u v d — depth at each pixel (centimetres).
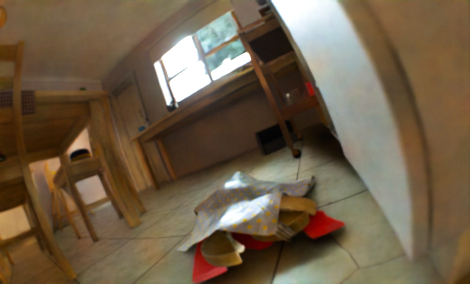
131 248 56.3
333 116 36.7
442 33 6.1
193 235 50.9
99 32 220.1
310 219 35.2
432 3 5.8
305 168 75.5
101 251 59.6
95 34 218.4
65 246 79.7
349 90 16.3
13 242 29.7
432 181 7.7
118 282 33.6
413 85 7.7
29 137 73.3
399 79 8.1
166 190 198.3
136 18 238.8
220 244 34.5
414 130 8.1
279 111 97.9
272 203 36.0
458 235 6.6
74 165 82.9
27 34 121.5
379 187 16.2
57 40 174.4
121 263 44.9
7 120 33.1
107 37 241.4
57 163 214.5
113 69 325.3
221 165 230.2
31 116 52.7
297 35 33.8
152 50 283.4
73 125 99.8
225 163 234.3
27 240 108.7
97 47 248.1
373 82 9.7
